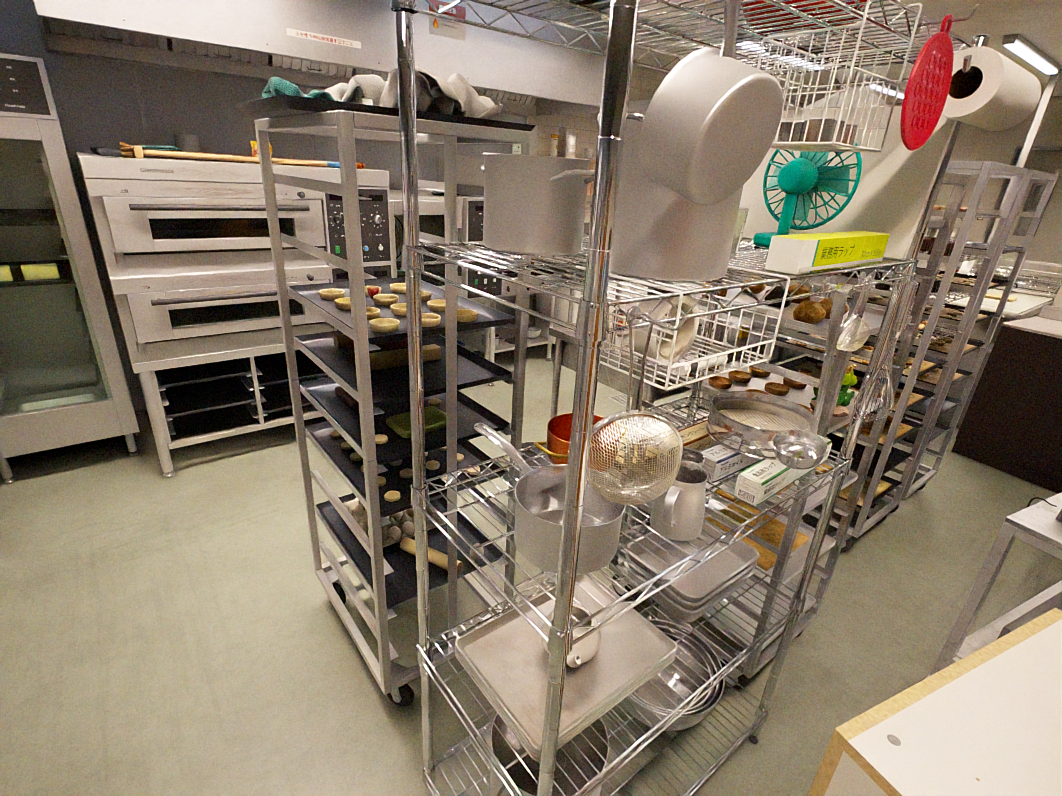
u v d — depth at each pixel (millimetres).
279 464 2925
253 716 1610
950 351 2349
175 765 1470
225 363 2971
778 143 752
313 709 1641
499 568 2264
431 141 1564
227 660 1782
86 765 1457
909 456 2540
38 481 2654
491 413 1595
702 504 908
